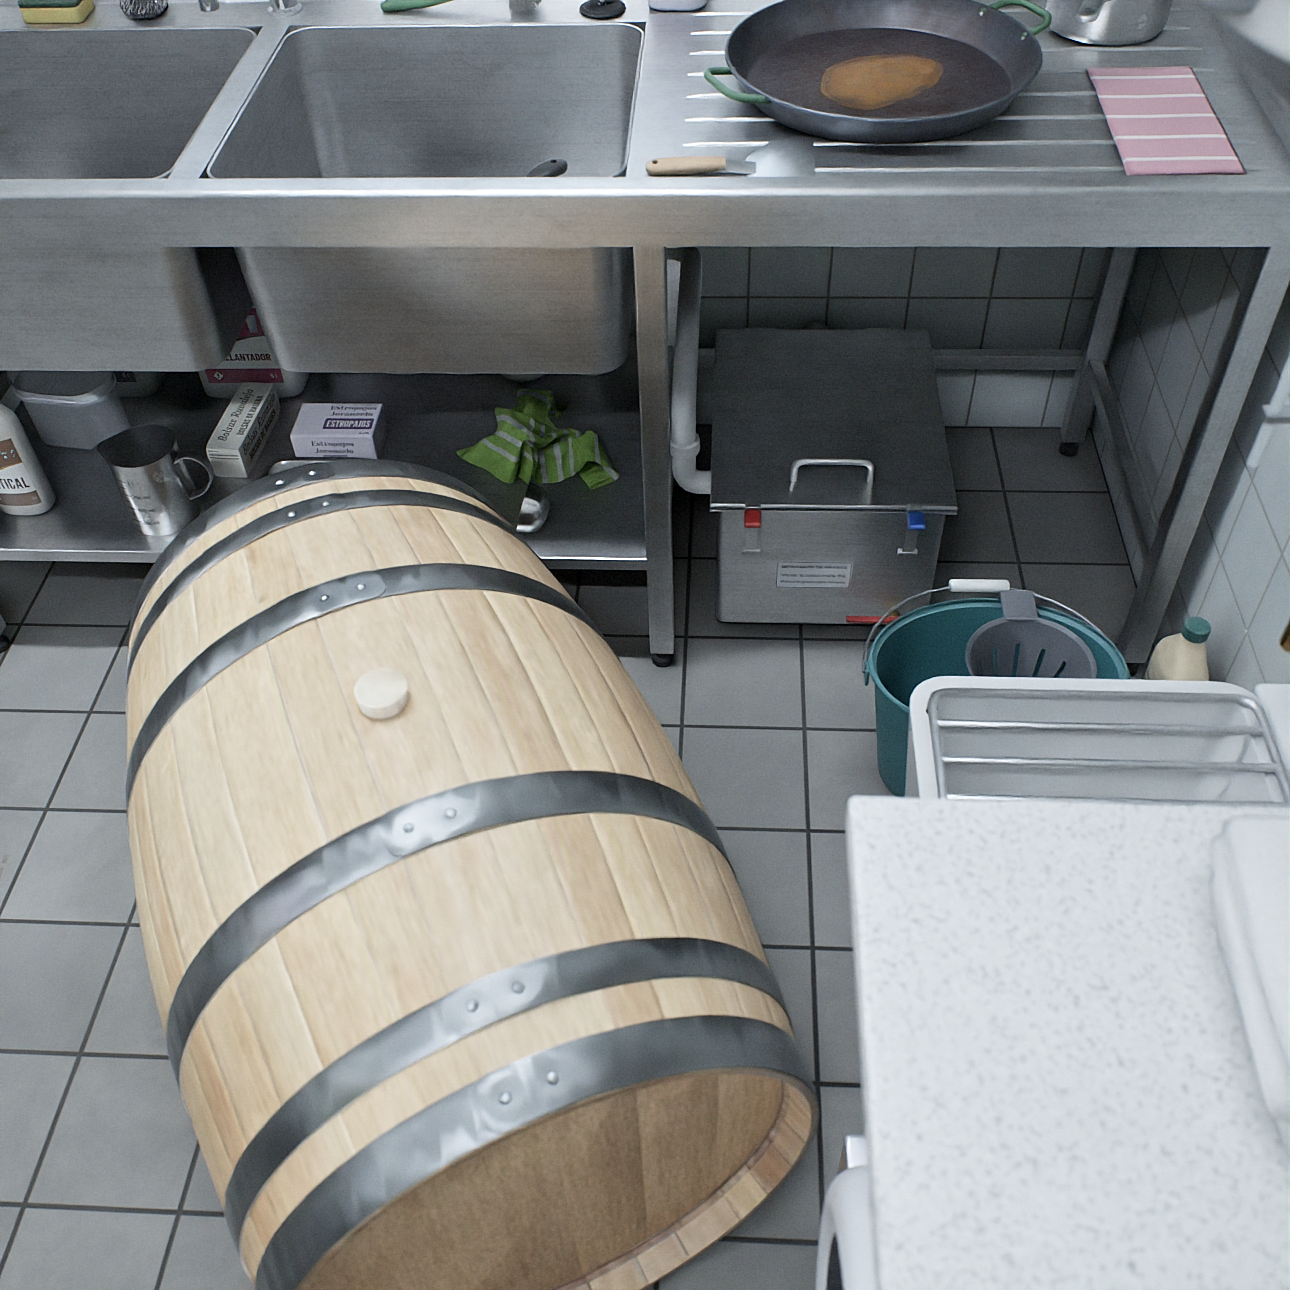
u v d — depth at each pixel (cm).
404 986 113.0
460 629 140.2
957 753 167.5
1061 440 259.1
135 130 211.2
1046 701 160.2
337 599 141.8
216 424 229.9
